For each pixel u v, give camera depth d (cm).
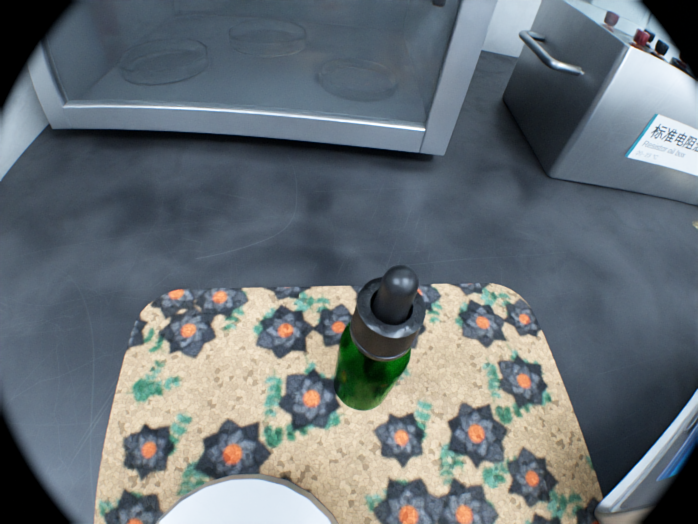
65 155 24.7
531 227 25.4
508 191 27.8
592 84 23.9
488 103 37.7
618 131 25.4
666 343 20.2
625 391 17.8
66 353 15.6
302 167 26.5
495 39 48.8
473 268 22.2
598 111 24.2
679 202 31.2
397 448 14.8
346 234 22.7
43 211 20.9
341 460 14.3
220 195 23.6
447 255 22.6
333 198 24.8
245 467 13.7
